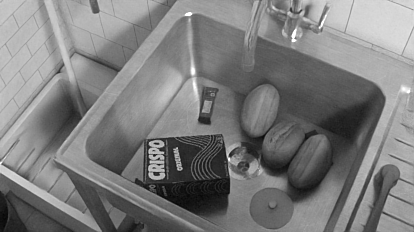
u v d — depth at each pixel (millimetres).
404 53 1155
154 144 1278
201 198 1273
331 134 1364
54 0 1778
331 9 1172
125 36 1744
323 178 1247
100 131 1124
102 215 1332
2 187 1936
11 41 1654
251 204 1258
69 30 1919
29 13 1681
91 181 1026
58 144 2075
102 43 1866
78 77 1954
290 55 1219
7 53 1660
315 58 1184
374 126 1121
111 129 1170
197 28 1320
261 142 1360
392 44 1154
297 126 1297
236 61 1350
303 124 1386
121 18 1667
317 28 1157
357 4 1118
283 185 1287
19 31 1672
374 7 1098
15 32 1655
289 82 1303
